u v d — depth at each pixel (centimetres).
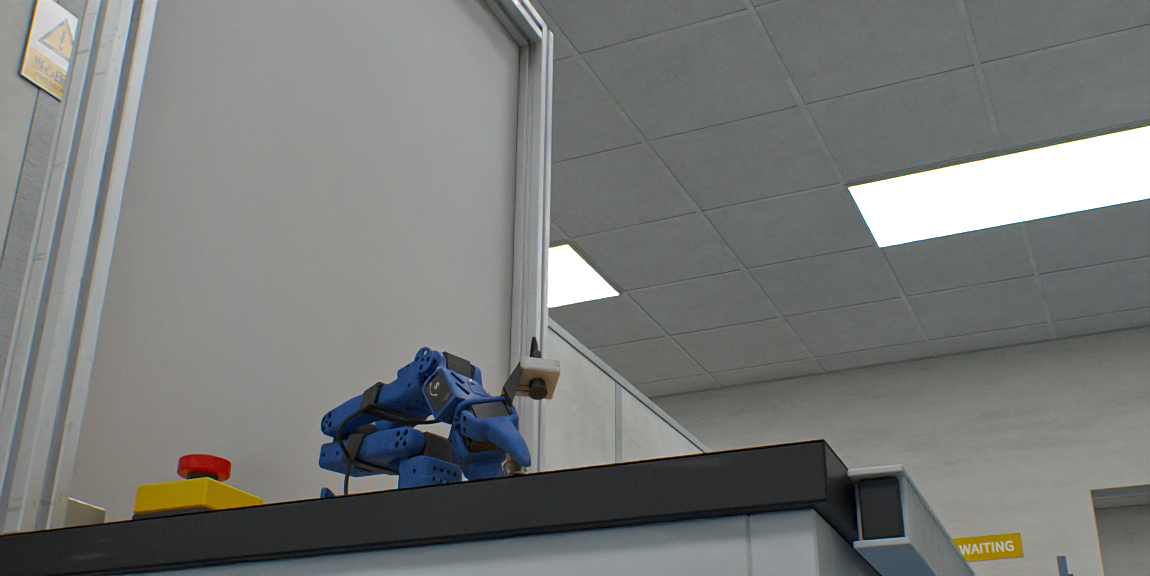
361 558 73.3
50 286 93.5
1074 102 429.7
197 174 114.2
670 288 575.3
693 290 577.2
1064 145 453.1
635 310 599.2
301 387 124.1
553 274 558.6
